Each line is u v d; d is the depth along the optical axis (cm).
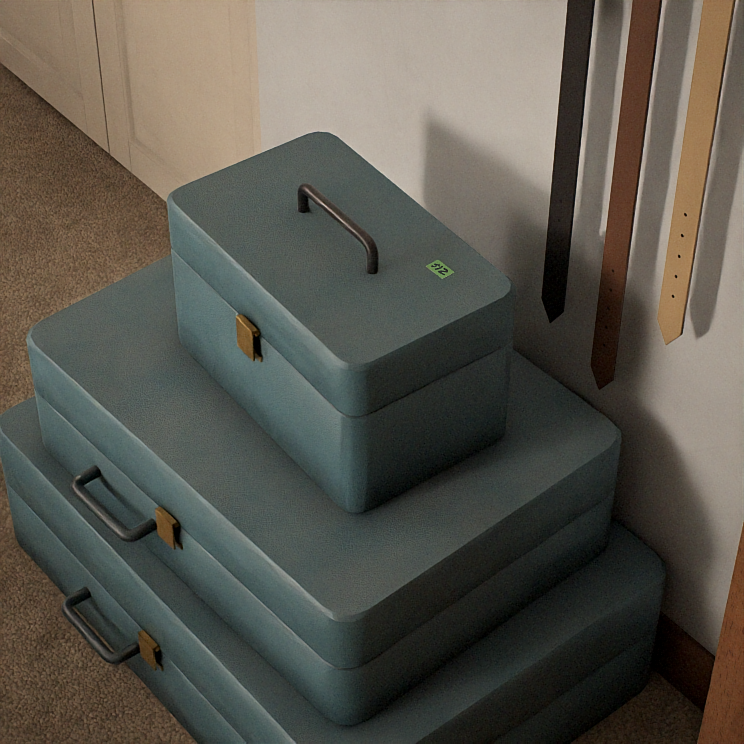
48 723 212.0
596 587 201.1
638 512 208.5
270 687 191.0
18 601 225.4
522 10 185.7
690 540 202.8
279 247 185.0
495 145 199.5
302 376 180.6
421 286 180.7
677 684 215.4
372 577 179.7
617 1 173.9
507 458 191.6
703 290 182.3
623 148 176.5
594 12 177.1
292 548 182.3
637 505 208.0
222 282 187.1
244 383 193.1
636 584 201.5
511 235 204.5
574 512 194.5
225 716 198.2
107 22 268.8
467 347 180.1
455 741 190.8
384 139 216.6
